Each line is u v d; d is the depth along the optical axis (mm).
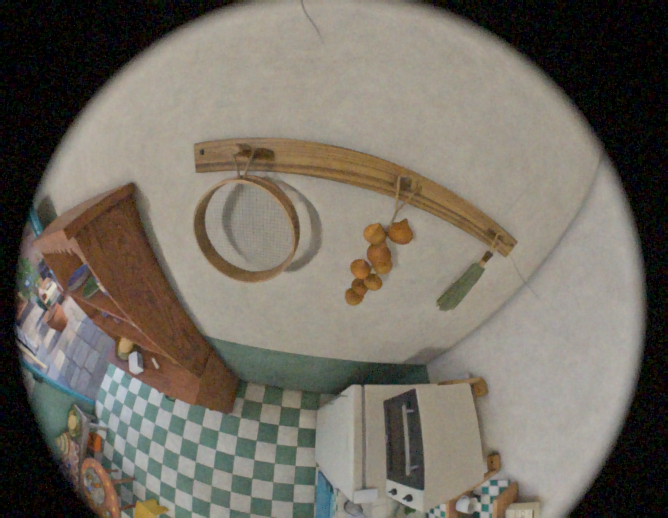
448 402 495
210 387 972
